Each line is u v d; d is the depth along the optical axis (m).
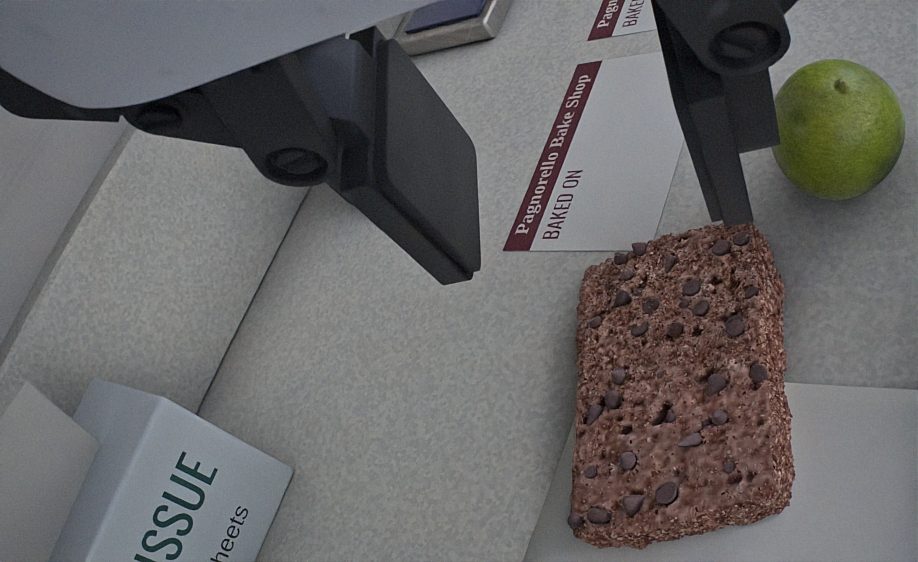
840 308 0.228
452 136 0.154
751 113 0.119
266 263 0.420
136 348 0.367
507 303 0.310
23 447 0.273
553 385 0.277
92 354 0.350
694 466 0.212
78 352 0.345
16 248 0.344
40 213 0.352
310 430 0.337
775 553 0.202
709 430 0.215
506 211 0.338
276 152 0.121
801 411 0.219
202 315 0.393
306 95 0.109
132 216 0.363
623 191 0.304
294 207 0.432
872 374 0.212
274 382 0.369
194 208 0.388
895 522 0.185
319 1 0.080
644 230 0.288
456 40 0.426
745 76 0.111
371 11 0.082
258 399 0.370
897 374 0.207
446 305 0.329
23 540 0.272
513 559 0.249
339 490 0.309
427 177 0.138
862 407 0.207
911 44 0.258
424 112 0.142
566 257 0.304
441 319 0.326
